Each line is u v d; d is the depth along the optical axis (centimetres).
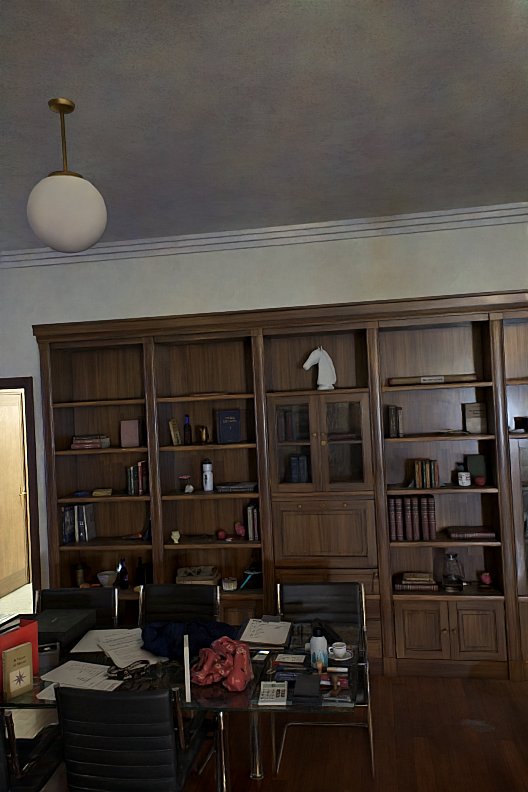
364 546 453.0
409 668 447.2
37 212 266.1
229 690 265.5
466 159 368.7
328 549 456.6
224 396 468.3
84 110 286.2
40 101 276.7
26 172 356.3
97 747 253.5
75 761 257.3
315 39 239.1
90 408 520.7
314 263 492.2
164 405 493.1
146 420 477.3
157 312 512.9
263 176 378.4
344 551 454.9
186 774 264.5
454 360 473.7
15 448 722.4
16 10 215.1
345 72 263.9
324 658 282.9
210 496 470.2
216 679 271.3
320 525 457.5
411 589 454.7
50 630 325.2
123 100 278.5
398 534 454.2
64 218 264.9
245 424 499.6
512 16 232.3
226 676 267.8
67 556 501.7
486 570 470.3
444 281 476.4
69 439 513.5
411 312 443.3
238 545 466.7
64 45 235.9
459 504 473.2
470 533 447.6
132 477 489.3
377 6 221.5
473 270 473.0
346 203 438.6
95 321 475.4
